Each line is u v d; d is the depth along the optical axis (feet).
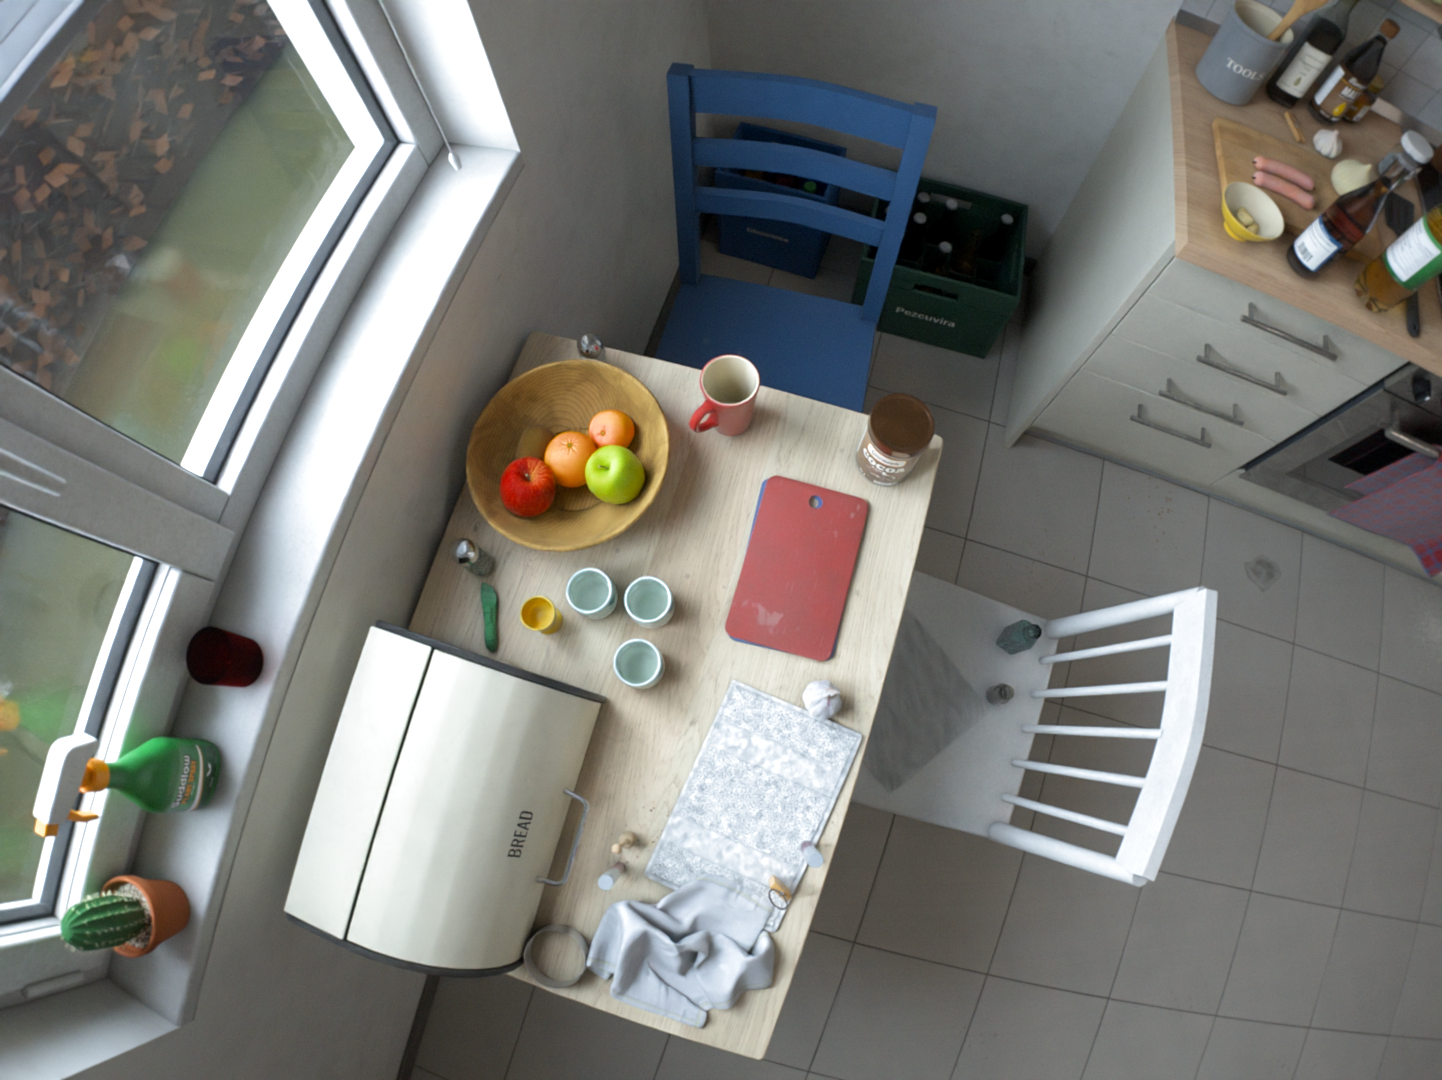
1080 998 4.740
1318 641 5.283
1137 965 4.765
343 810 2.488
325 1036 3.374
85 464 1.711
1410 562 4.851
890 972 4.912
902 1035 4.779
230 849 2.333
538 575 3.298
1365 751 5.004
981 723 3.916
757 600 3.190
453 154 2.781
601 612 3.091
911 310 5.757
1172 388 4.257
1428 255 2.349
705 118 5.525
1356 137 3.137
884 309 5.851
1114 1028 4.649
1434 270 2.384
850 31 4.476
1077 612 5.500
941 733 3.913
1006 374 6.045
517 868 2.693
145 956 2.190
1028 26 3.932
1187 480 5.619
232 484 2.465
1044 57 4.112
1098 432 5.115
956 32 4.189
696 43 4.671
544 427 3.297
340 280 2.691
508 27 2.499
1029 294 6.130
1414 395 3.071
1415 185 3.042
